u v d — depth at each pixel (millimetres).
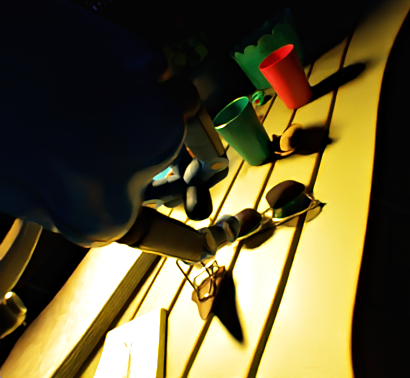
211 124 116
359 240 222
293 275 245
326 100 411
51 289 1733
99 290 421
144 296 387
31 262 970
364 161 277
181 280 351
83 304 427
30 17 65
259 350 219
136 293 403
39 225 93
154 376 254
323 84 453
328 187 289
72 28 71
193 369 243
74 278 541
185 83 95
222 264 319
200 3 2951
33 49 61
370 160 272
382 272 784
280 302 248
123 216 81
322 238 251
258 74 594
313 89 465
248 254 302
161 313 318
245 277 282
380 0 527
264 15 1123
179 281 353
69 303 470
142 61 86
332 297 205
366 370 683
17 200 79
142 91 74
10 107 58
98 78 72
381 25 457
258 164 412
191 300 313
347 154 302
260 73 588
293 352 196
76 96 65
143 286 403
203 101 706
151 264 430
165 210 541
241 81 816
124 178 75
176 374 252
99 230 79
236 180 431
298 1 1034
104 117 67
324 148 357
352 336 179
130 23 2300
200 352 252
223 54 3199
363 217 234
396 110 1202
